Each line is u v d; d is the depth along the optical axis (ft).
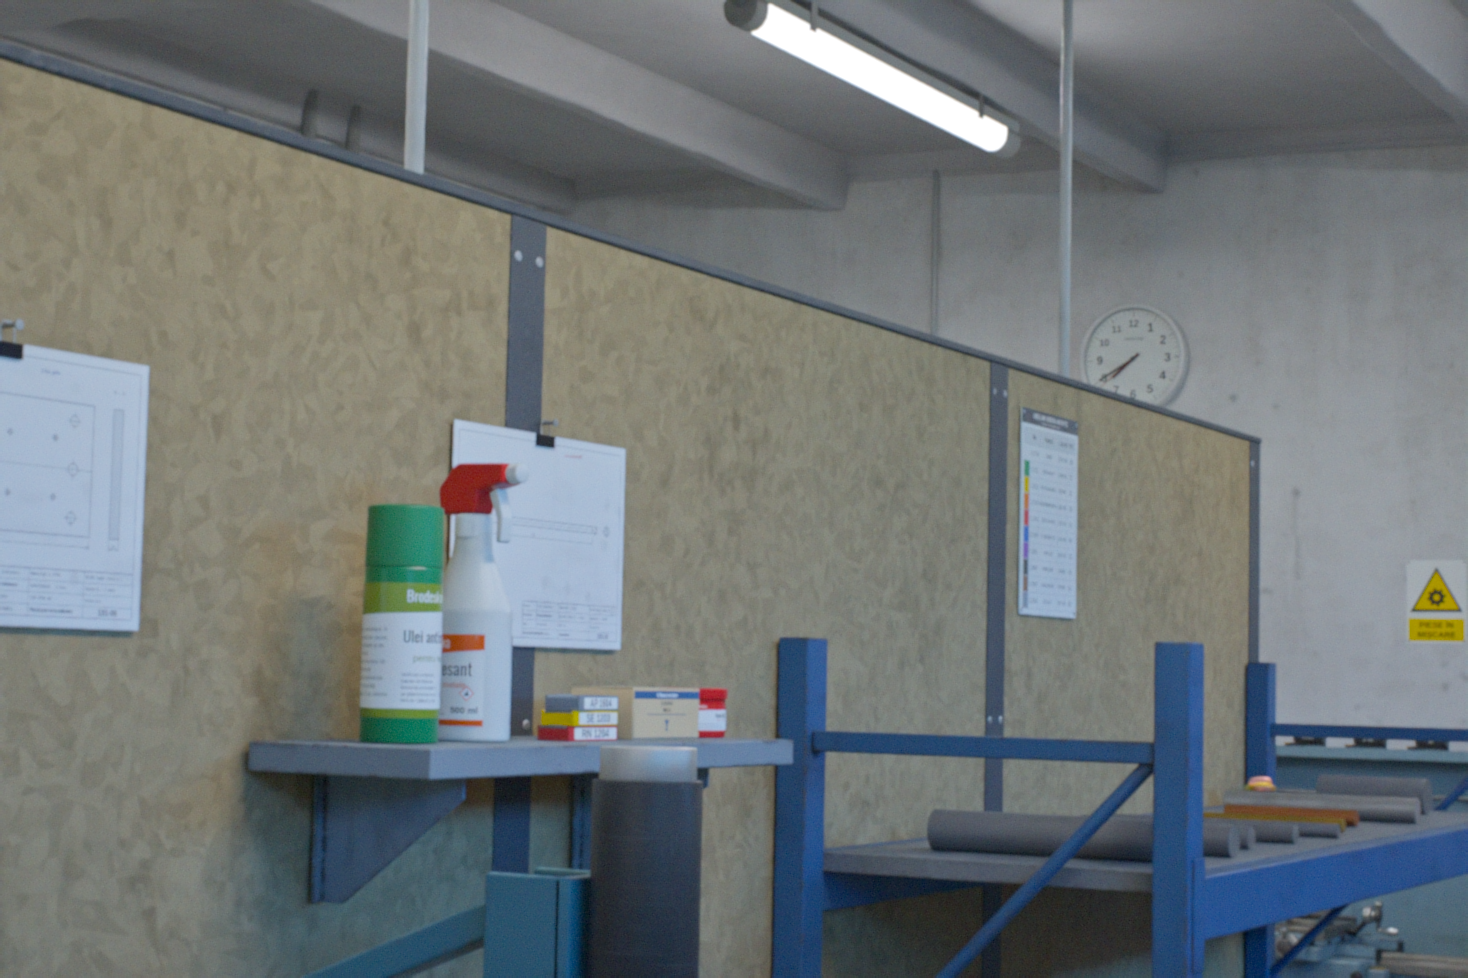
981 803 10.734
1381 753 18.861
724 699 7.894
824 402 9.496
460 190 7.401
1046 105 18.662
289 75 20.198
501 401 7.591
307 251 6.787
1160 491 12.825
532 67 18.134
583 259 8.014
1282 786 19.553
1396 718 19.656
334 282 6.887
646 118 19.558
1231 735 13.776
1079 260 21.380
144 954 6.176
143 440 6.181
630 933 4.639
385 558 6.507
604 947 4.665
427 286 7.268
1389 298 19.948
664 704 7.543
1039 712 11.330
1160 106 19.755
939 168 22.068
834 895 9.219
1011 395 11.111
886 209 22.402
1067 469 11.651
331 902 6.721
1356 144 20.138
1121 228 21.201
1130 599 12.405
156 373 6.253
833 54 15.643
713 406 8.741
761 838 8.991
